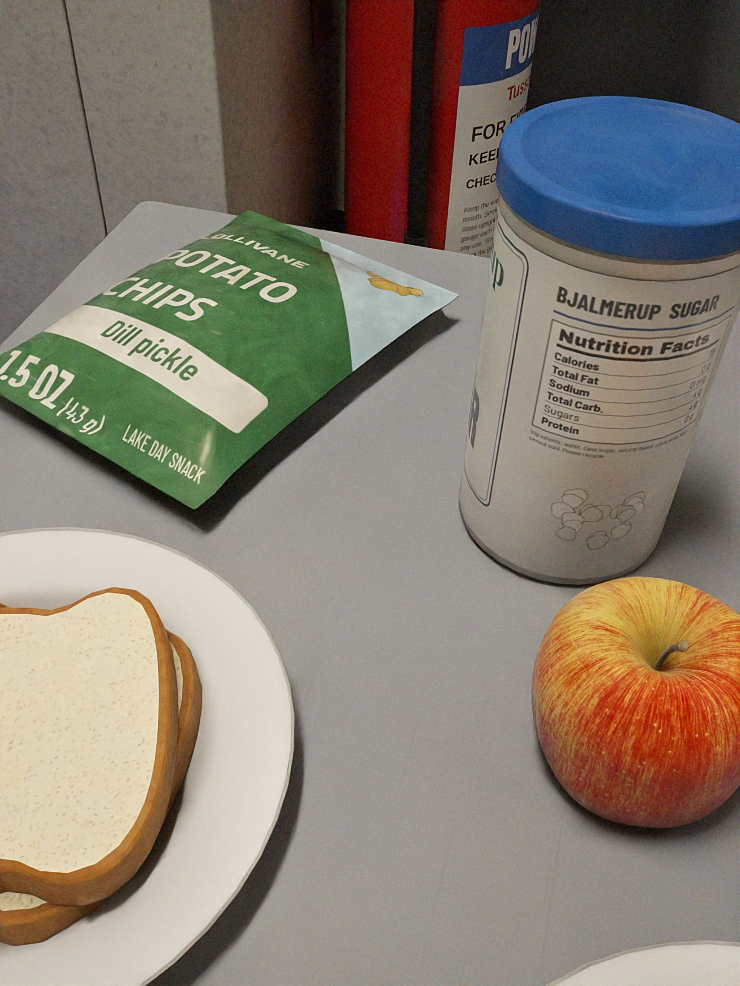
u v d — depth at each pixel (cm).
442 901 29.6
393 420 46.2
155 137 63.6
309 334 45.3
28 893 27.1
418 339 51.1
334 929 29.0
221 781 30.5
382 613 37.7
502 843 31.0
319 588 38.6
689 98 91.2
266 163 71.0
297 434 45.3
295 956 28.4
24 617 33.2
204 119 61.7
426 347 50.6
